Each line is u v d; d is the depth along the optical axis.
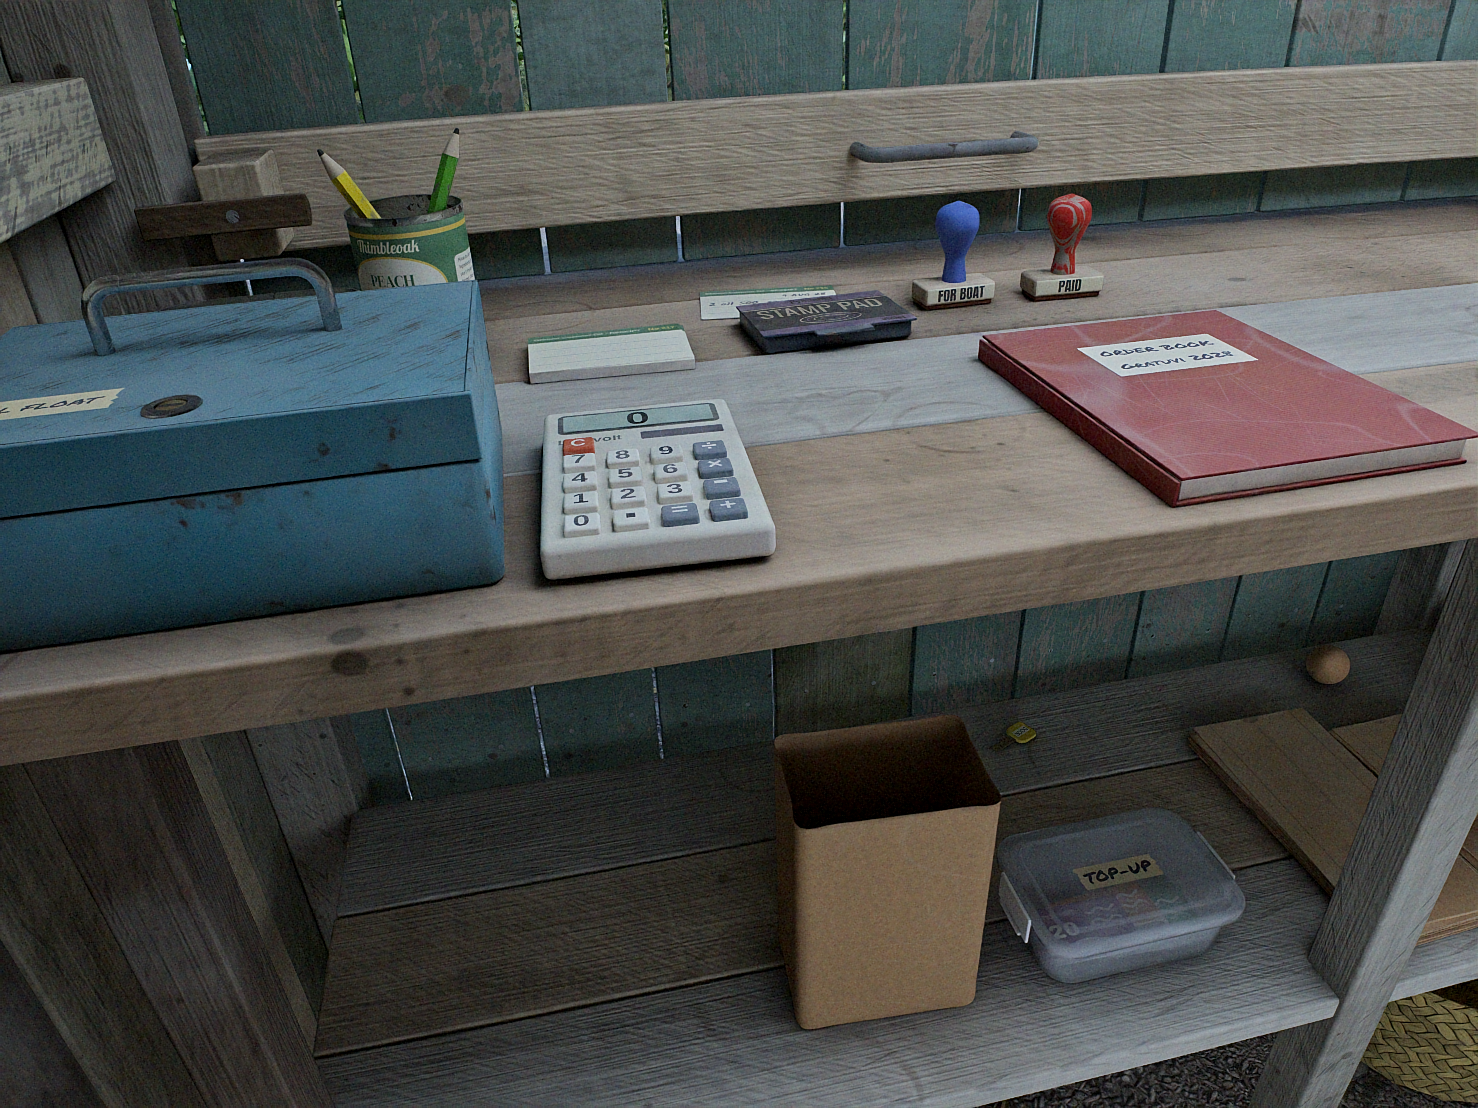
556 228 0.862
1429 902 0.739
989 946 0.852
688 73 0.822
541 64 0.797
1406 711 0.690
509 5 0.771
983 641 1.161
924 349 0.701
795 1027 0.794
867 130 0.853
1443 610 0.648
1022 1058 0.763
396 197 0.706
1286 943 0.841
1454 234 0.933
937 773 0.804
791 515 0.499
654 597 0.439
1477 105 0.956
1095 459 0.541
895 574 0.455
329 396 0.409
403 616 0.434
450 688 0.436
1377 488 0.501
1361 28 0.918
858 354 0.697
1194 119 0.906
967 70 0.866
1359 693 1.117
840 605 0.457
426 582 0.443
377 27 0.760
